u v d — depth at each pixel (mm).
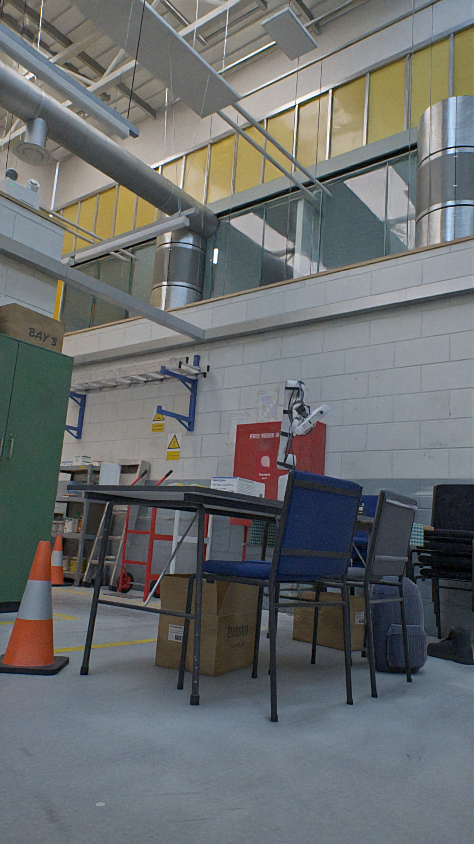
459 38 8259
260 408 5831
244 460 5521
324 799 1425
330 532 2326
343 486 2360
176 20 10001
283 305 5916
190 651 2666
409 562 4025
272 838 1220
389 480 4897
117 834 1192
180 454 6354
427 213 7466
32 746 1632
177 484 2785
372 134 8807
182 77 6881
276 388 5762
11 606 4112
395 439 4935
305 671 2851
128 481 6543
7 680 2304
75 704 2045
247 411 5925
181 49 6498
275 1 9529
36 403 4315
